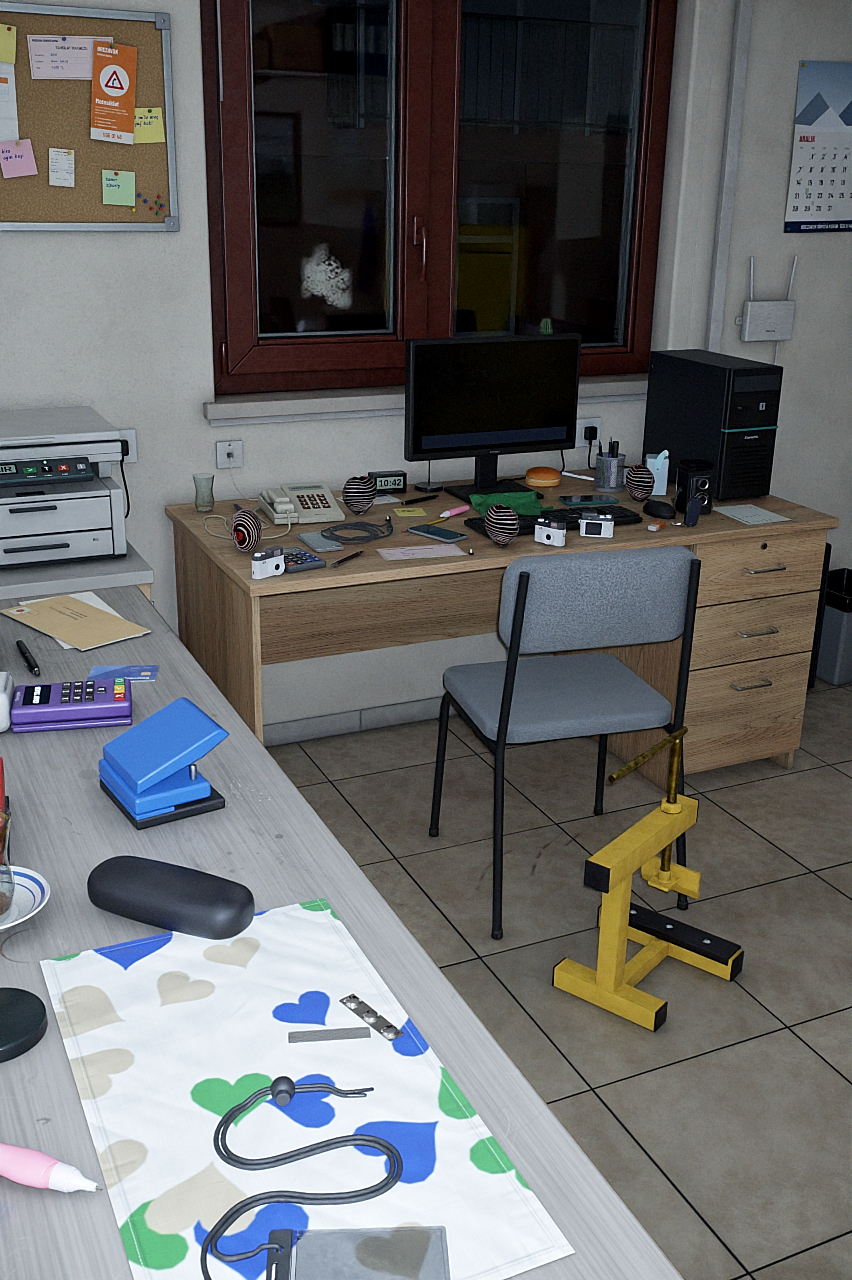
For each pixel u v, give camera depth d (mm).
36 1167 805
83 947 1060
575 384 3476
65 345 3079
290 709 3659
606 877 2366
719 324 3837
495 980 2621
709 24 3536
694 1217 2034
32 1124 864
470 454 3408
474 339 3306
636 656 3486
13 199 2919
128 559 2905
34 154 2908
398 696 3801
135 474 3252
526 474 3618
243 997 999
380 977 1027
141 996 997
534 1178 826
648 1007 2472
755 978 2647
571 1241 778
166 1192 807
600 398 3754
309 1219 789
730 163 3676
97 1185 804
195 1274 748
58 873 1170
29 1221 784
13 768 1372
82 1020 968
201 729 1280
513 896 2928
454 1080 914
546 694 2876
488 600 3746
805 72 3712
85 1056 929
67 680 1610
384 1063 928
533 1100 896
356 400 3401
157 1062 924
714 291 3792
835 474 4255
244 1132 859
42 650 1708
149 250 3092
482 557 2909
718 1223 2023
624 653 3539
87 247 3030
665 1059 2397
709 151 3663
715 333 3841
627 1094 2304
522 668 3041
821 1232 2011
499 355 3350
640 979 2621
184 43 2979
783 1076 2359
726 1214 2041
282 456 3405
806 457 4179
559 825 3255
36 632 1774
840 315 4052
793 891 2975
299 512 3169
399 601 3619
